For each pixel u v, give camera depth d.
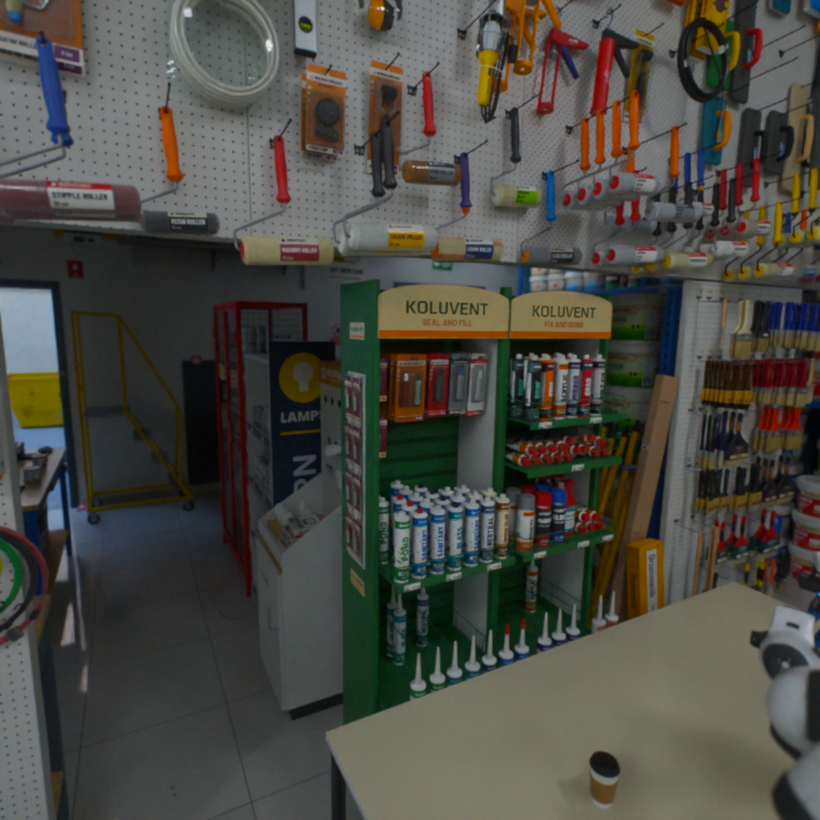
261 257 1.413
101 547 4.254
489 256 1.749
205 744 2.292
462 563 1.839
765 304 2.448
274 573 2.349
